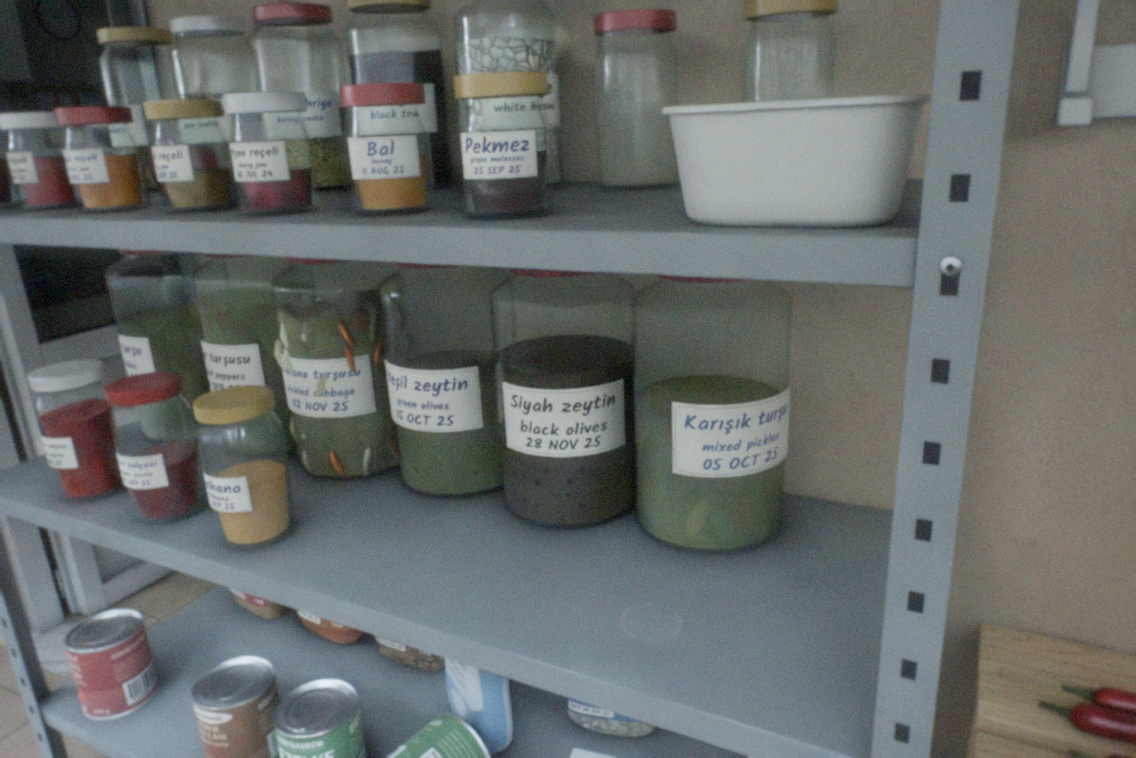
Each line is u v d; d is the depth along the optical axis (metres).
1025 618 0.866
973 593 0.885
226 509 0.844
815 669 0.638
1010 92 0.731
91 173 0.809
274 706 1.035
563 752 1.041
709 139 0.484
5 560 1.133
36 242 0.821
